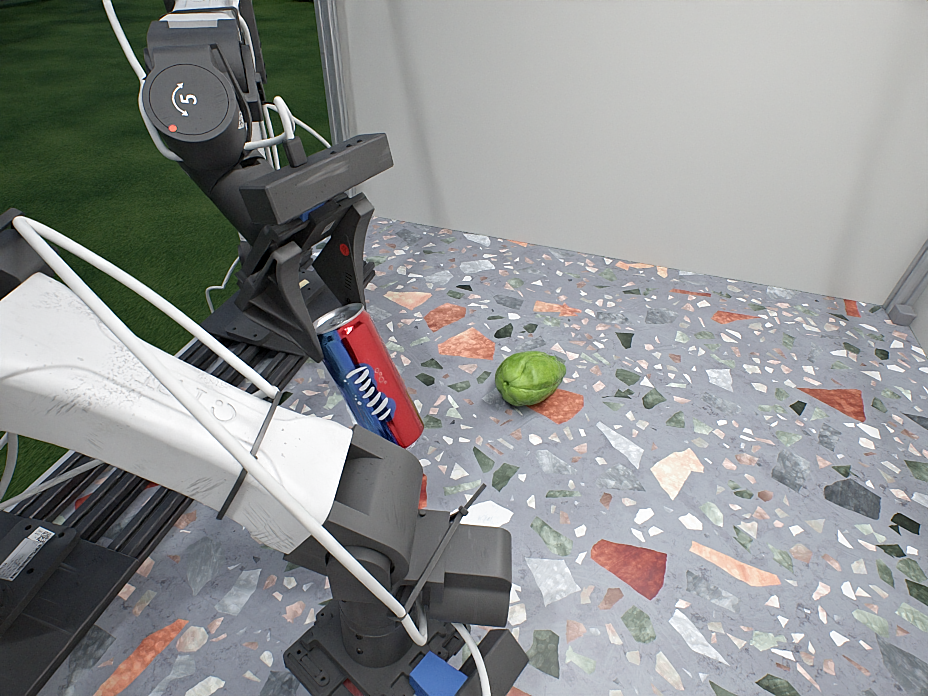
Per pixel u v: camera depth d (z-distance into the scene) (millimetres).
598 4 845
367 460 317
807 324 951
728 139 908
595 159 995
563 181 1040
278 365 793
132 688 490
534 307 967
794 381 835
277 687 494
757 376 841
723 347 894
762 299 1007
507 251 1118
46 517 606
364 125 1093
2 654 476
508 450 714
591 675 509
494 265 1074
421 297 981
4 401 235
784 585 582
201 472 268
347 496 300
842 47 787
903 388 829
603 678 507
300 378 809
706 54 843
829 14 769
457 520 352
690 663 519
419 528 352
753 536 626
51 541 549
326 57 1001
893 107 813
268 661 510
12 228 267
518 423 751
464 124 1029
